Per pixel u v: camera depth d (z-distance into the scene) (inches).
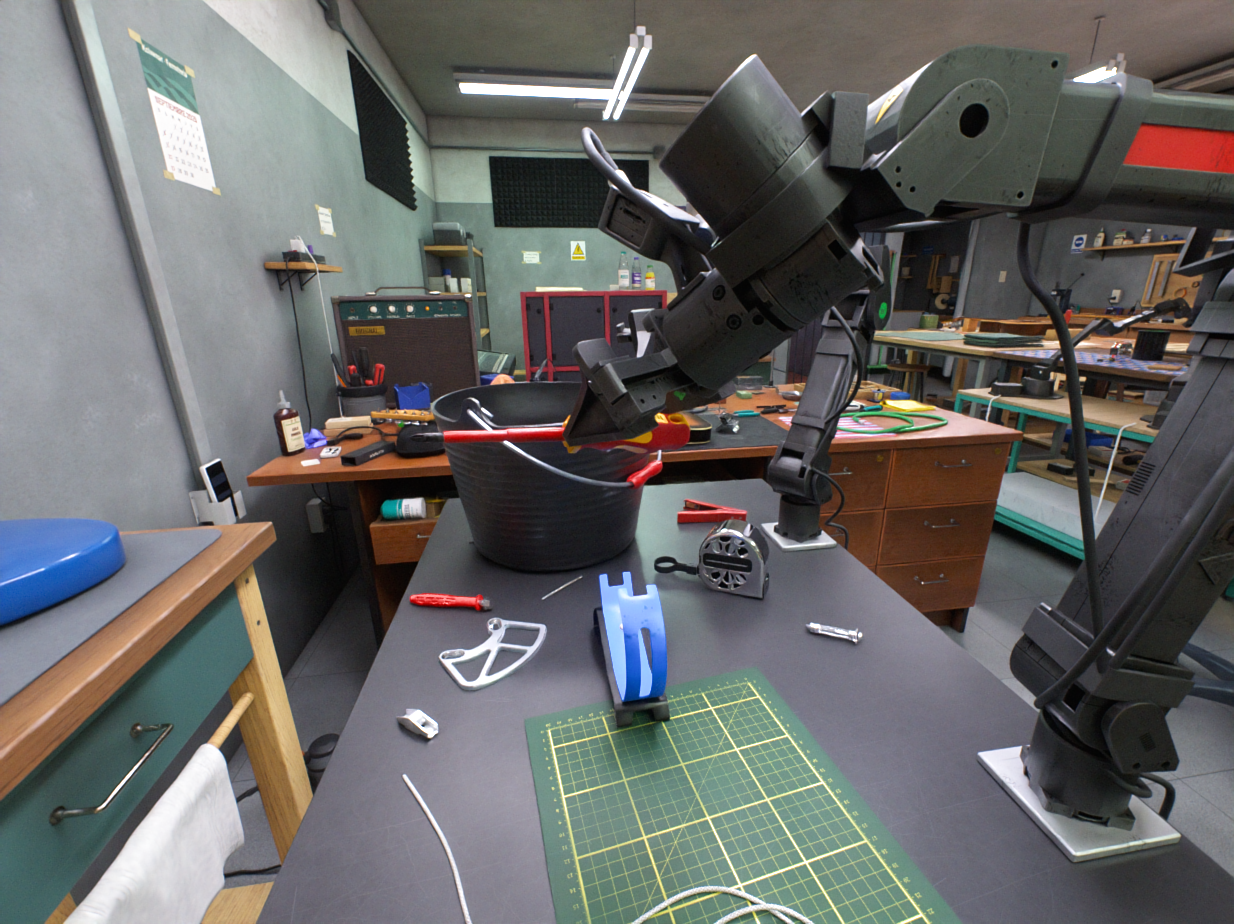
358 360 78.99
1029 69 9.09
